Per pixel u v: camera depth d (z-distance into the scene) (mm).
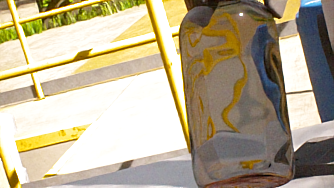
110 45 3363
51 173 4083
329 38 630
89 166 4025
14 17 6096
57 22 18346
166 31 2467
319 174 699
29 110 5913
